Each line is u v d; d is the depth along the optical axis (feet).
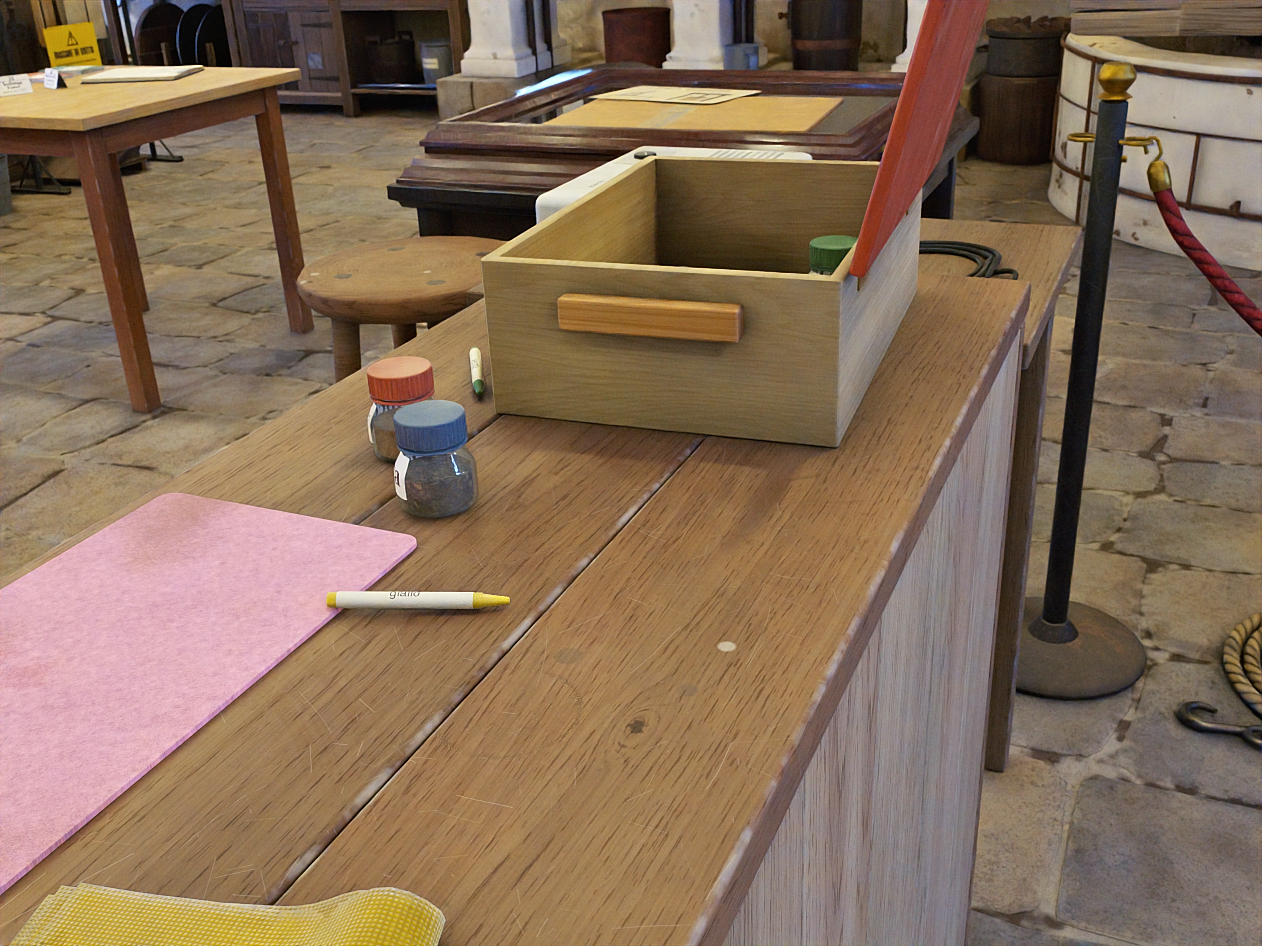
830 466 2.530
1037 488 8.597
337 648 1.999
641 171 3.523
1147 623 7.040
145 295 13.187
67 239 16.330
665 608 2.065
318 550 2.281
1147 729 6.166
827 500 2.394
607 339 2.681
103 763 1.741
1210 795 5.734
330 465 2.643
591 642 1.982
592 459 2.612
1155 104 13.257
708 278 2.545
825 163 3.456
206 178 19.575
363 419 2.866
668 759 1.710
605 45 20.699
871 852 2.449
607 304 2.589
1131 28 7.372
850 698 2.053
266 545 2.308
